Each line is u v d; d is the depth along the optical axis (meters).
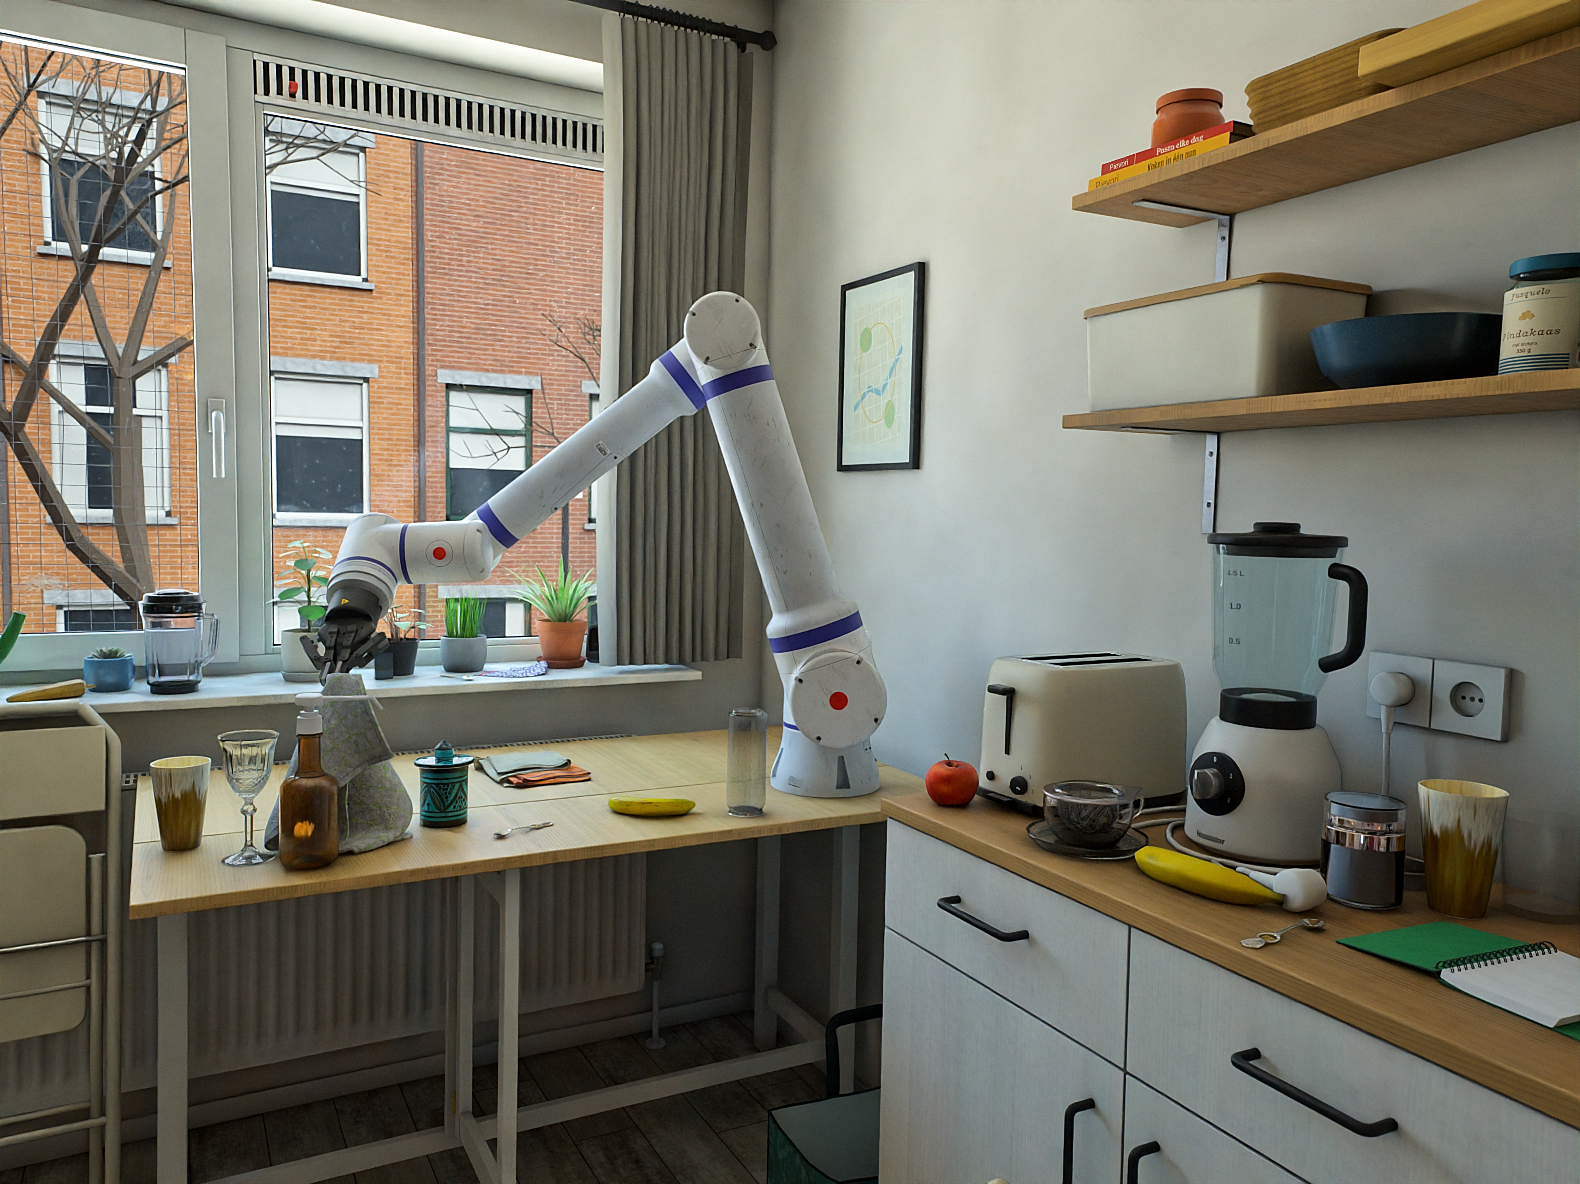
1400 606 1.399
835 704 1.879
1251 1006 1.061
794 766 2.094
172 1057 1.829
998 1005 1.380
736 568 2.784
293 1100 2.448
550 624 2.656
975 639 2.121
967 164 2.123
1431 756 1.369
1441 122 1.231
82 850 2.082
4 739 2.040
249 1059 2.290
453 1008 2.047
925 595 2.257
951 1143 1.468
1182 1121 1.136
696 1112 2.444
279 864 1.642
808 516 1.900
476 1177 2.203
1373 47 1.142
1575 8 1.005
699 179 2.630
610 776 2.194
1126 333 1.530
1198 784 1.330
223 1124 2.381
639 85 2.549
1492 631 1.306
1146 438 1.748
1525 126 1.244
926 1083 1.514
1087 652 1.675
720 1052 2.709
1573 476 1.232
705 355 1.842
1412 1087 0.929
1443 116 1.213
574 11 2.560
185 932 1.823
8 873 2.033
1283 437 1.538
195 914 2.227
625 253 2.564
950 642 2.188
